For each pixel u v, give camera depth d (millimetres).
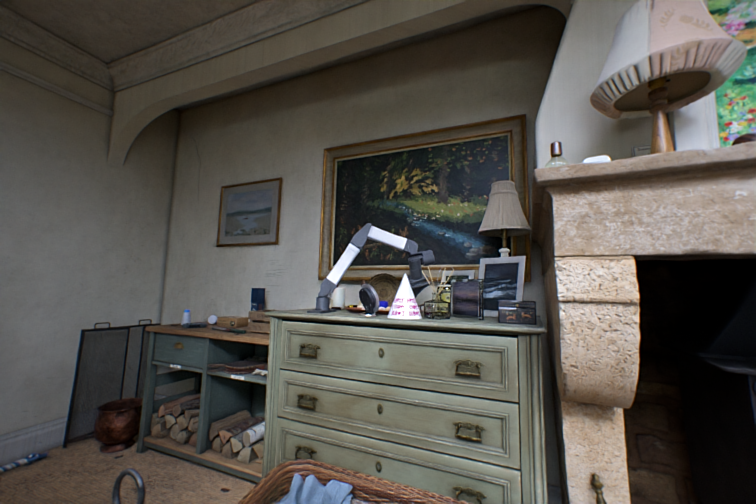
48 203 2277
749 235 682
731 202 699
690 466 1313
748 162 674
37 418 2212
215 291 2688
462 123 2018
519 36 1940
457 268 1893
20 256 2153
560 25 1856
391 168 2155
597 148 1217
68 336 2351
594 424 985
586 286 785
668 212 737
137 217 2776
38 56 2275
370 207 2183
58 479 1911
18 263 2144
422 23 1661
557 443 1587
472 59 2040
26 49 2228
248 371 1983
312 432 1390
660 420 1486
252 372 1996
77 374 2316
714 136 1040
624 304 761
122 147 2646
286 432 1441
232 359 2226
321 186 2384
